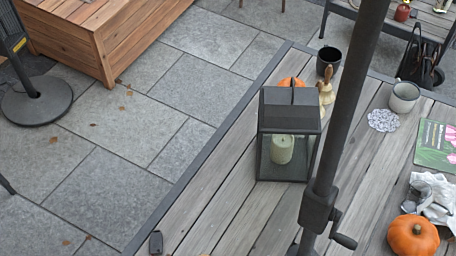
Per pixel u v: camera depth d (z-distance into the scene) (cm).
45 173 245.5
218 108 270.5
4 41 234.9
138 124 263.9
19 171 246.4
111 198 236.5
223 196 152.8
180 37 305.9
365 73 78.0
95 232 225.9
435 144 164.0
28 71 288.0
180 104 272.4
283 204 151.0
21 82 259.5
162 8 291.7
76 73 287.1
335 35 305.9
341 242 119.7
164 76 285.6
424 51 233.6
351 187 154.6
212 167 159.4
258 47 300.1
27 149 254.4
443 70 286.7
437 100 176.3
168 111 269.4
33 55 296.0
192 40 304.2
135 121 265.2
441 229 146.2
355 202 151.4
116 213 231.6
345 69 78.5
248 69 288.7
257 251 141.8
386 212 149.4
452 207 145.6
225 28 310.8
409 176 157.1
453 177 156.9
